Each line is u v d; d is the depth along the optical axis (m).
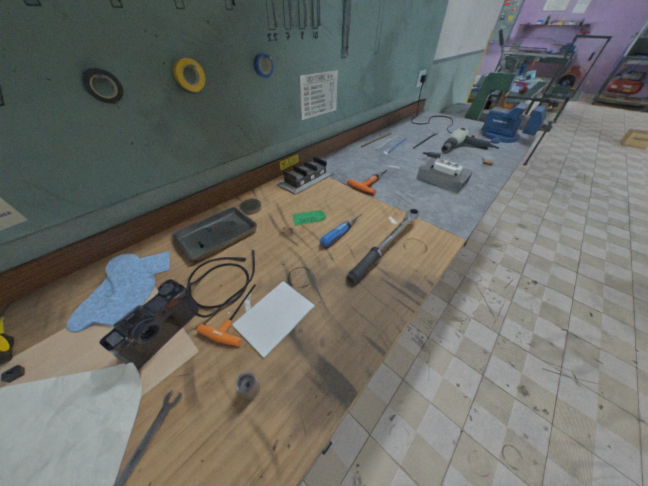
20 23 0.403
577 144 3.562
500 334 1.421
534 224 2.178
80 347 0.477
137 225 0.674
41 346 0.478
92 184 0.569
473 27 1.760
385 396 1.185
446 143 1.157
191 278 0.605
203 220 0.739
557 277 1.735
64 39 0.443
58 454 0.360
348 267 0.635
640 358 1.325
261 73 0.698
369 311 0.540
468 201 0.865
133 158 0.604
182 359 0.462
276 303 0.547
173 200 0.744
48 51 0.437
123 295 0.553
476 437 1.072
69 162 0.523
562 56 5.104
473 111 1.714
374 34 1.023
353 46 0.968
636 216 2.276
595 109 4.933
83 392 0.419
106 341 0.400
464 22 1.619
